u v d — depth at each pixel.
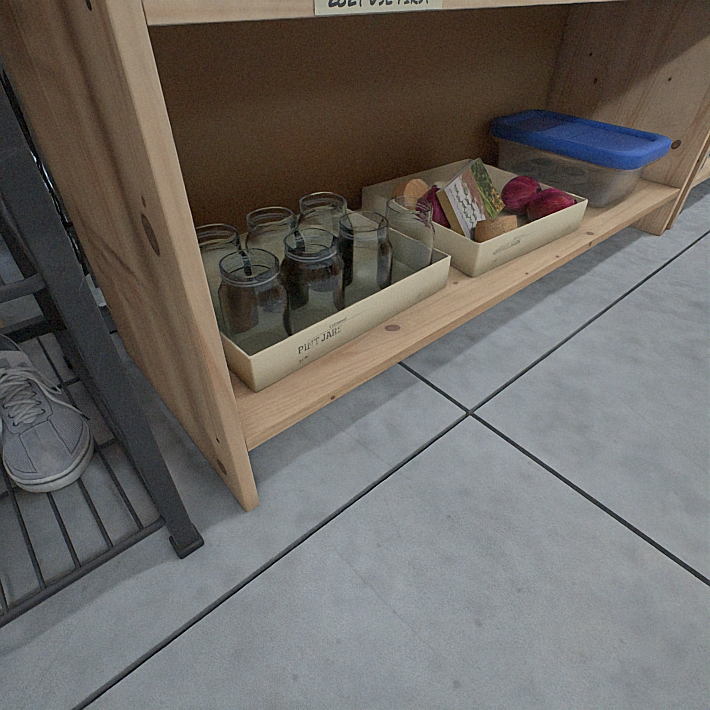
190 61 0.625
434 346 0.810
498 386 0.735
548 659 0.445
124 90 0.271
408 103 0.913
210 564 0.511
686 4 0.938
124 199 0.375
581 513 0.565
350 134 0.858
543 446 0.644
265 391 0.549
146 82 0.268
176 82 0.626
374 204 0.881
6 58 0.497
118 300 0.615
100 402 0.594
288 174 0.813
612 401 0.713
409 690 0.425
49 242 0.276
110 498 0.572
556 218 0.823
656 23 0.986
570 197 0.850
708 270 1.029
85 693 0.420
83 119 0.366
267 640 0.455
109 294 0.653
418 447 0.640
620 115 1.108
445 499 0.578
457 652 0.449
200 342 0.386
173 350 0.481
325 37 0.733
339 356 0.600
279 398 0.541
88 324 0.316
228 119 0.697
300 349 0.562
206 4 0.270
